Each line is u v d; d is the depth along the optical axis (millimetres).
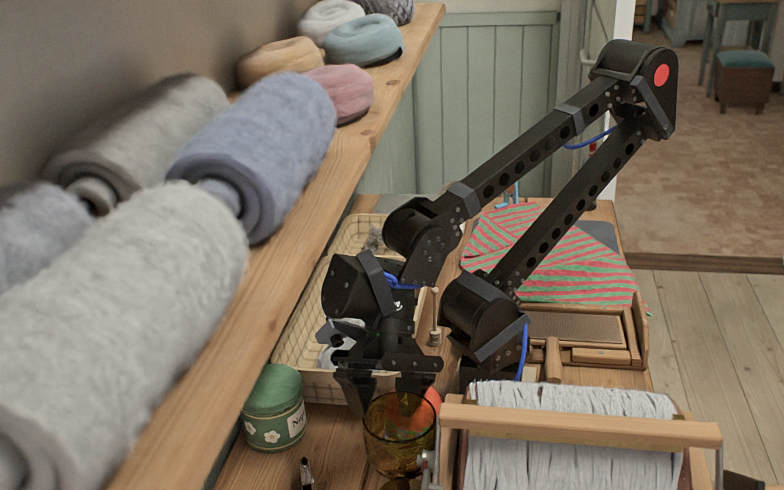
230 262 482
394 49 1060
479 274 1014
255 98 662
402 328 873
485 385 778
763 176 3513
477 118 2650
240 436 1046
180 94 692
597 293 1308
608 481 680
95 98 689
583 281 1340
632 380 1104
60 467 327
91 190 573
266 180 563
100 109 698
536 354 1161
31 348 338
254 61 947
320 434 1040
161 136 627
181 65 859
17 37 580
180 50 855
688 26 5592
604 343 1149
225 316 506
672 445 659
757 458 1950
